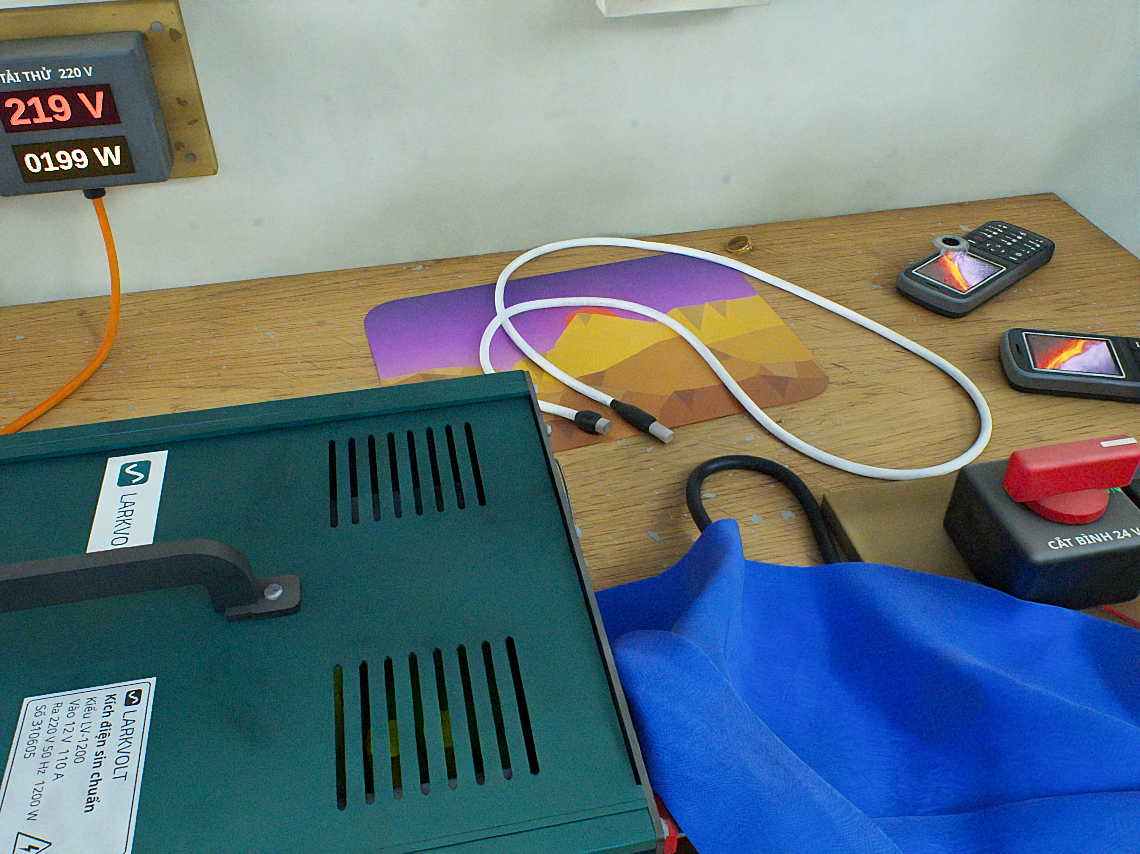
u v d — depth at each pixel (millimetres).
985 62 811
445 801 329
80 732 351
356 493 520
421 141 761
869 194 865
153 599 398
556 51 740
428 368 695
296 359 709
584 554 558
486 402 494
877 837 364
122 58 636
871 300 757
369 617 389
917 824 424
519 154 783
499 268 803
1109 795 401
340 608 393
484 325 736
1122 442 481
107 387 686
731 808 368
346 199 778
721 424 645
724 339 717
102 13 654
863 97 809
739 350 706
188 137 713
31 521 434
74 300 775
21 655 378
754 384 675
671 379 681
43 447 466
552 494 442
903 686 470
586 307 753
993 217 857
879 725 467
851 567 529
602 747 343
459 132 763
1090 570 479
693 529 572
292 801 329
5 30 650
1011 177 882
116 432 474
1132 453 478
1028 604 483
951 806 434
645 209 833
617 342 716
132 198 746
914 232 838
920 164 857
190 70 686
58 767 340
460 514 433
